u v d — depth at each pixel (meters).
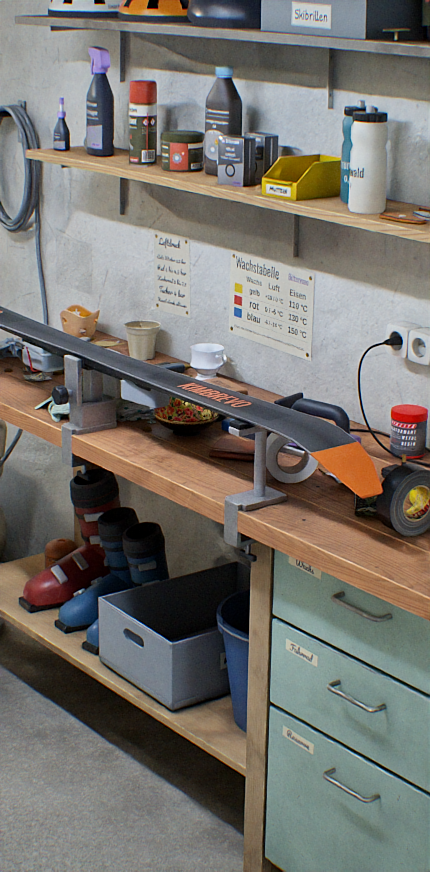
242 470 3.043
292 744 2.925
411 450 3.113
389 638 2.649
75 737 3.740
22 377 3.669
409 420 3.093
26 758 3.634
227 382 3.533
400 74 3.074
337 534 2.718
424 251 3.111
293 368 3.507
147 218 3.860
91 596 3.755
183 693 3.352
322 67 3.253
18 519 4.665
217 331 3.710
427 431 3.195
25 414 3.386
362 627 2.702
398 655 2.638
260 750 3.018
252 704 3.012
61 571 3.860
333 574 2.636
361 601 2.692
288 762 2.945
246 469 3.049
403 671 2.634
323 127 3.285
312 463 2.970
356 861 2.828
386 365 3.260
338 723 2.802
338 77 3.220
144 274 3.912
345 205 3.067
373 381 3.301
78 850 3.255
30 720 3.818
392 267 3.194
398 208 3.046
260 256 3.531
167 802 3.456
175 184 3.373
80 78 3.993
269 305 3.534
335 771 2.831
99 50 3.666
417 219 2.878
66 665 4.122
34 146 4.167
